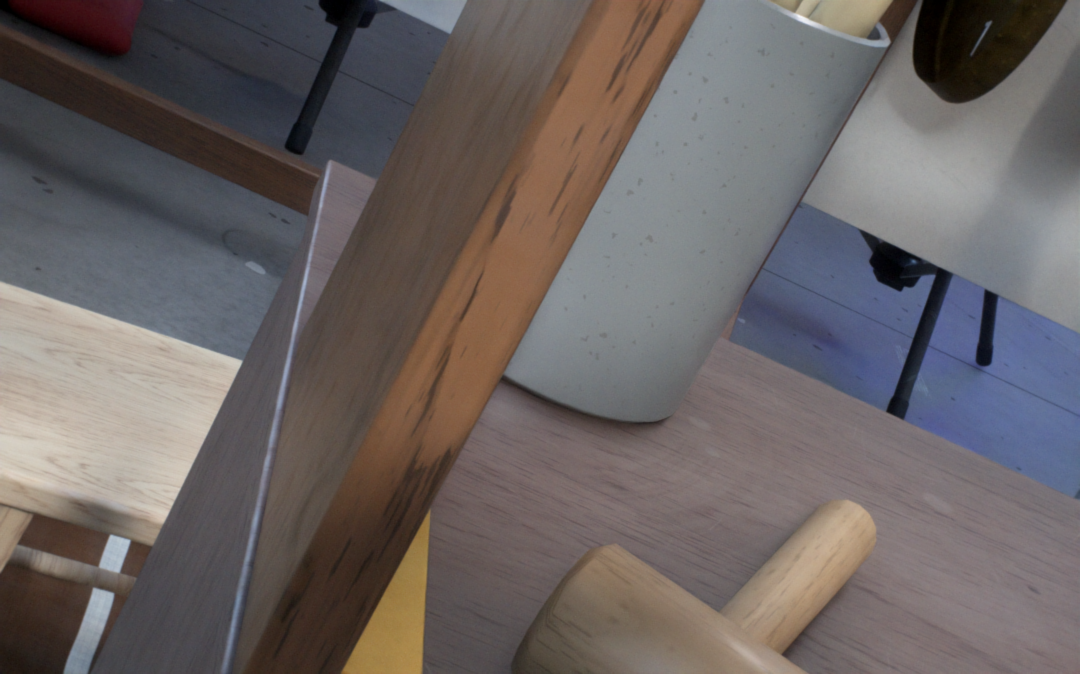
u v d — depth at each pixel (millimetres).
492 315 467
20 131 2874
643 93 447
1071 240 3215
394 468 481
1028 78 3108
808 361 3633
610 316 761
